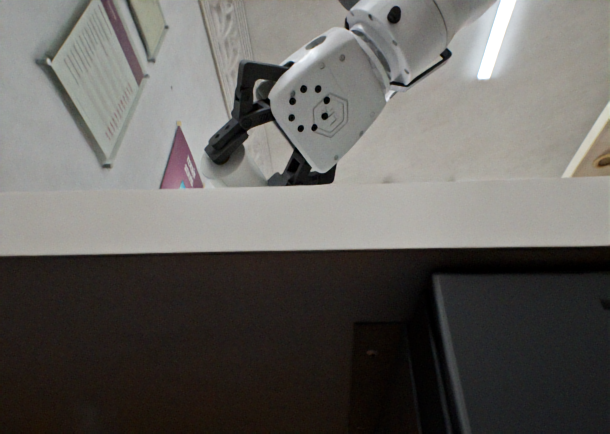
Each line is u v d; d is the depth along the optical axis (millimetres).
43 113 994
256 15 2467
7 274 208
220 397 368
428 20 373
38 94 981
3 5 906
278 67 370
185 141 1925
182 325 253
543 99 2883
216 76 2508
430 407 191
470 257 189
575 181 202
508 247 183
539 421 150
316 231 194
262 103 389
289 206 204
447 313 175
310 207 203
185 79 1965
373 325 243
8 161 886
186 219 203
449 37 395
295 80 363
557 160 3316
